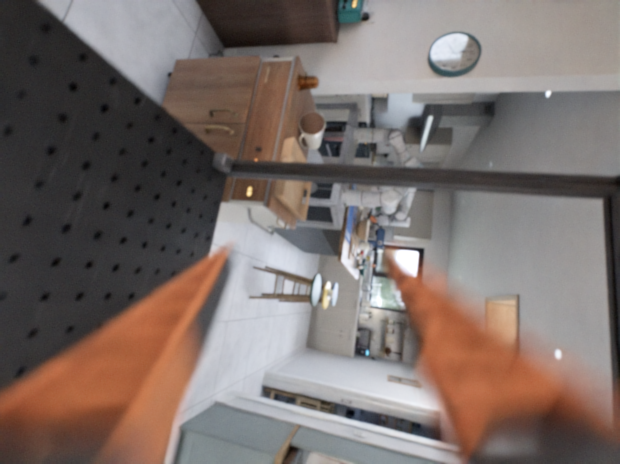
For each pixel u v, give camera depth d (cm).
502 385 6.5
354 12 174.4
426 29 180.9
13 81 36.3
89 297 48.5
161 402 6.4
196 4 177.9
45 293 42.6
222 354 248.9
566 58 157.9
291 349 454.4
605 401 6.0
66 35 41.5
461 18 177.8
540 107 268.7
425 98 366.8
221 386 252.4
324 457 218.4
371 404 315.6
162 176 62.1
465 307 8.8
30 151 38.7
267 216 140.5
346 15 176.8
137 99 54.3
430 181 68.6
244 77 142.0
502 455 5.1
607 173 177.2
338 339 532.9
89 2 118.2
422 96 364.1
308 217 277.9
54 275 43.0
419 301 9.0
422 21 183.0
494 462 5.1
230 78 143.7
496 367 7.7
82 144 45.1
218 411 230.9
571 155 214.8
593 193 61.3
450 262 566.3
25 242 39.1
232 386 272.5
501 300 309.4
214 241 221.0
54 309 43.4
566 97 228.5
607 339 164.8
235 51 207.7
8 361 38.6
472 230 442.7
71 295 45.6
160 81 156.9
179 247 68.6
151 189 58.9
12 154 36.9
